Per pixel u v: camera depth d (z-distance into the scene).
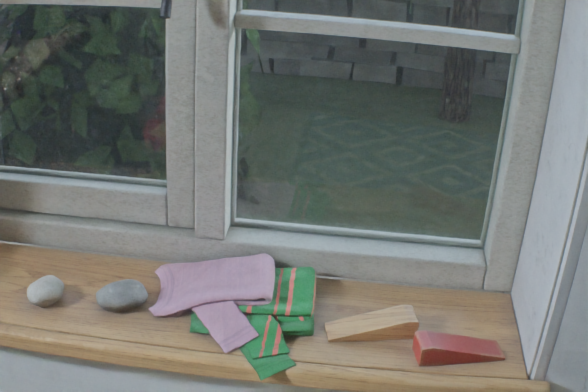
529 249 1.100
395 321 1.069
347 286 1.184
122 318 1.081
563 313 0.966
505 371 1.022
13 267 1.170
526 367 1.034
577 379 1.007
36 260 1.192
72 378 1.087
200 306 1.083
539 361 1.000
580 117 0.894
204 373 1.024
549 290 0.966
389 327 1.064
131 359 1.026
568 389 1.016
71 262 1.195
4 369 1.095
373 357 1.040
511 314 1.138
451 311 1.140
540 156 1.083
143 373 1.067
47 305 1.082
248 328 1.051
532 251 1.080
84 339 1.033
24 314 1.069
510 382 1.002
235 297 1.080
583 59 0.892
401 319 1.070
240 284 1.116
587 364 0.995
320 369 1.013
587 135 0.863
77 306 1.097
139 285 1.105
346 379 1.008
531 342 1.025
